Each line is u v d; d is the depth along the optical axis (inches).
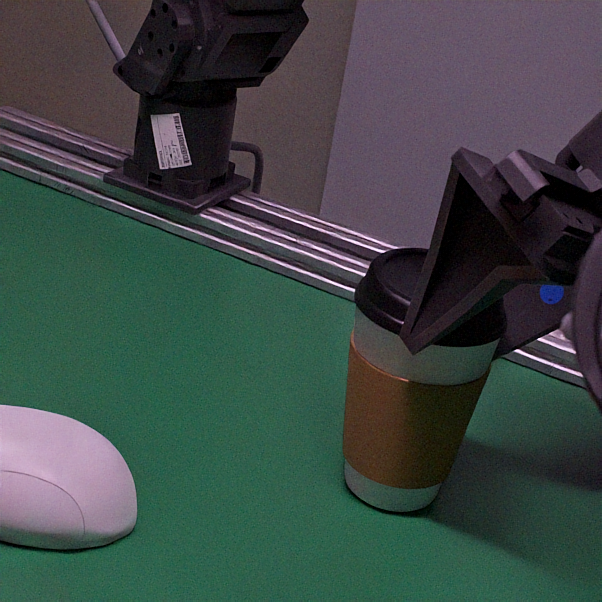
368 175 55.33
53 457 19.43
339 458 23.17
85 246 29.56
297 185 60.05
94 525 19.41
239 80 30.60
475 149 52.60
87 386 24.02
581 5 48.63
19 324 25.74
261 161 34.93
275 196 60.83
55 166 31.98
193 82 29.50
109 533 19.64
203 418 23.66
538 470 23.89
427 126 53.26
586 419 25.96
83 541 19.50
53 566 19.22
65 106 64.94
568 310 21.32
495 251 18.70
